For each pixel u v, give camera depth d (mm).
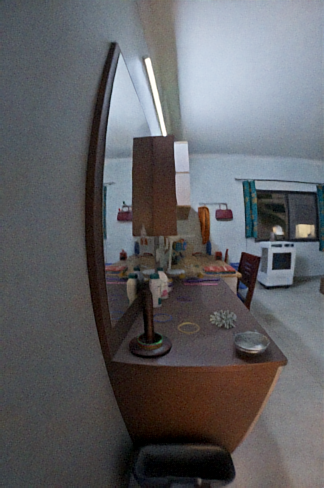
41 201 216
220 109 1651
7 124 136
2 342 134
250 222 2939
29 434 102
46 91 172
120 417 363
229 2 359
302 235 3025
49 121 200
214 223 3122
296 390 677
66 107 227
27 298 185
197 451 300
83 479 113
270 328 1479
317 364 857
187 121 1946
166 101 1526
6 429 83
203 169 3071
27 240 194
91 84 279
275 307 1955
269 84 1133
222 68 1009
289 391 682
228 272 1309
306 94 1161
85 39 196
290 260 2628
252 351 343
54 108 201
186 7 427
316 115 1470
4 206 157
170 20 539
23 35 87
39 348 184
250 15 438
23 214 186
